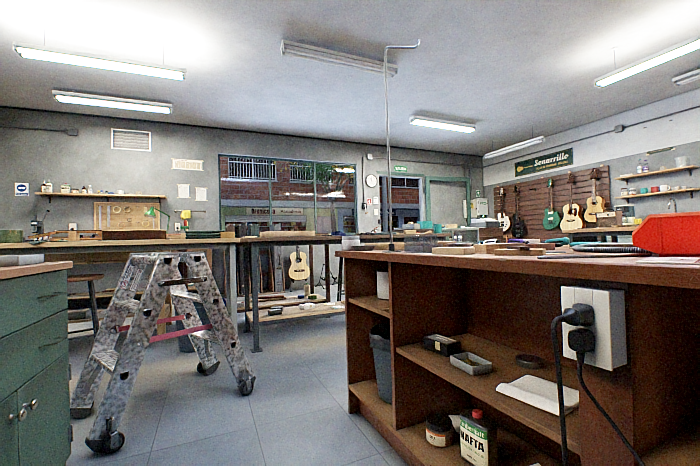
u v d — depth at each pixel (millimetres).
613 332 471
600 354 478
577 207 5468
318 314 2807
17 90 3706
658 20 2809
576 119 5255
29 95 3841
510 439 1036
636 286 491
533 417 653
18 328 843
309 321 3249
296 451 1225
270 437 1319
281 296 3480
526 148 6527
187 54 3150
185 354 2358
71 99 3739
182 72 2967
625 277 460
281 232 2517
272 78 3677
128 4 2458
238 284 4886
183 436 1338
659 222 535
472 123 5331
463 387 820
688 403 551
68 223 4393
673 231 523
